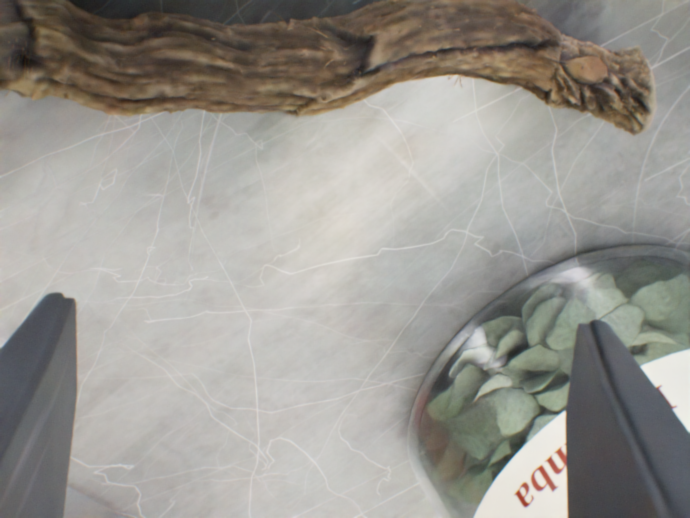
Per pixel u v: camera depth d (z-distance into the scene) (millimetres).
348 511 361
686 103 311
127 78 231
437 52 254
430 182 297
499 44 259
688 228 340
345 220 294
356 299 311
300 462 341
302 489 348
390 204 296
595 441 137
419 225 304
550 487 296
